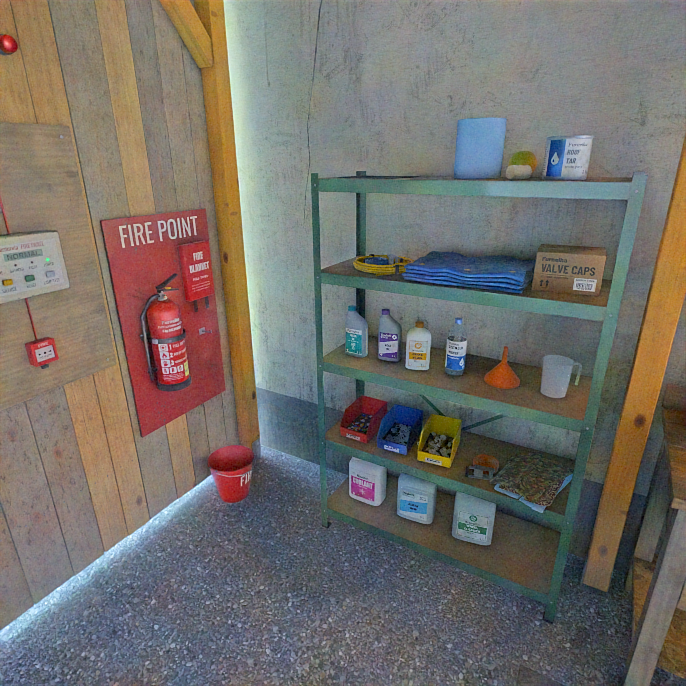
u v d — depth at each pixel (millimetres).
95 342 2044
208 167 2449
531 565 2105
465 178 1696
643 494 2074
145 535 2485
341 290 2531
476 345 2244
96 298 2013
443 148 2035
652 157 1684
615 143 1725
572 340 2018
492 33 1809
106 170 1975
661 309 1647
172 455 2581
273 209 2587
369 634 1960
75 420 2049
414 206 2181
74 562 2167
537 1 1708
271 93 2367
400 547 2389
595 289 1616
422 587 2173
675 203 1533
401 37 1978
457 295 1742
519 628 1975
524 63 1788
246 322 2772
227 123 2377
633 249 1802
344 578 2225
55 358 1857
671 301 1625
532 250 1985
